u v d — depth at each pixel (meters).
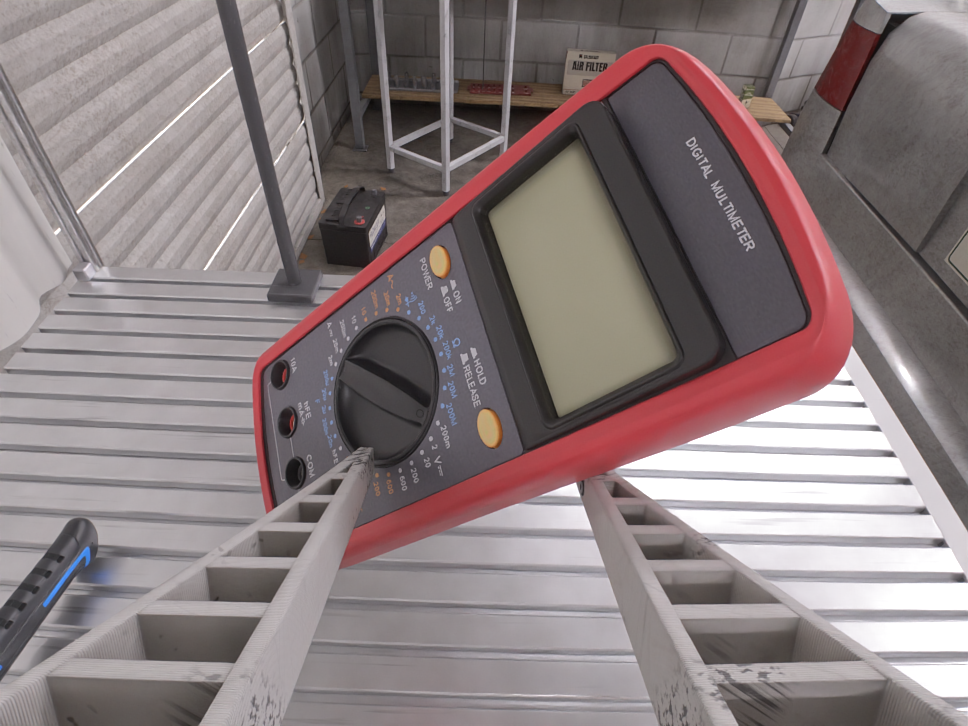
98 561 0.470
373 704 0.406
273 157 1.840
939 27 0.970
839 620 0.471
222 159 1.488
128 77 1.096
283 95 1.895
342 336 0.186
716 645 0.088
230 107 1.523
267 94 1.771
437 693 0.412
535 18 2.830
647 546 0.114
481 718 0.401
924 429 0.857
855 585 0.482
